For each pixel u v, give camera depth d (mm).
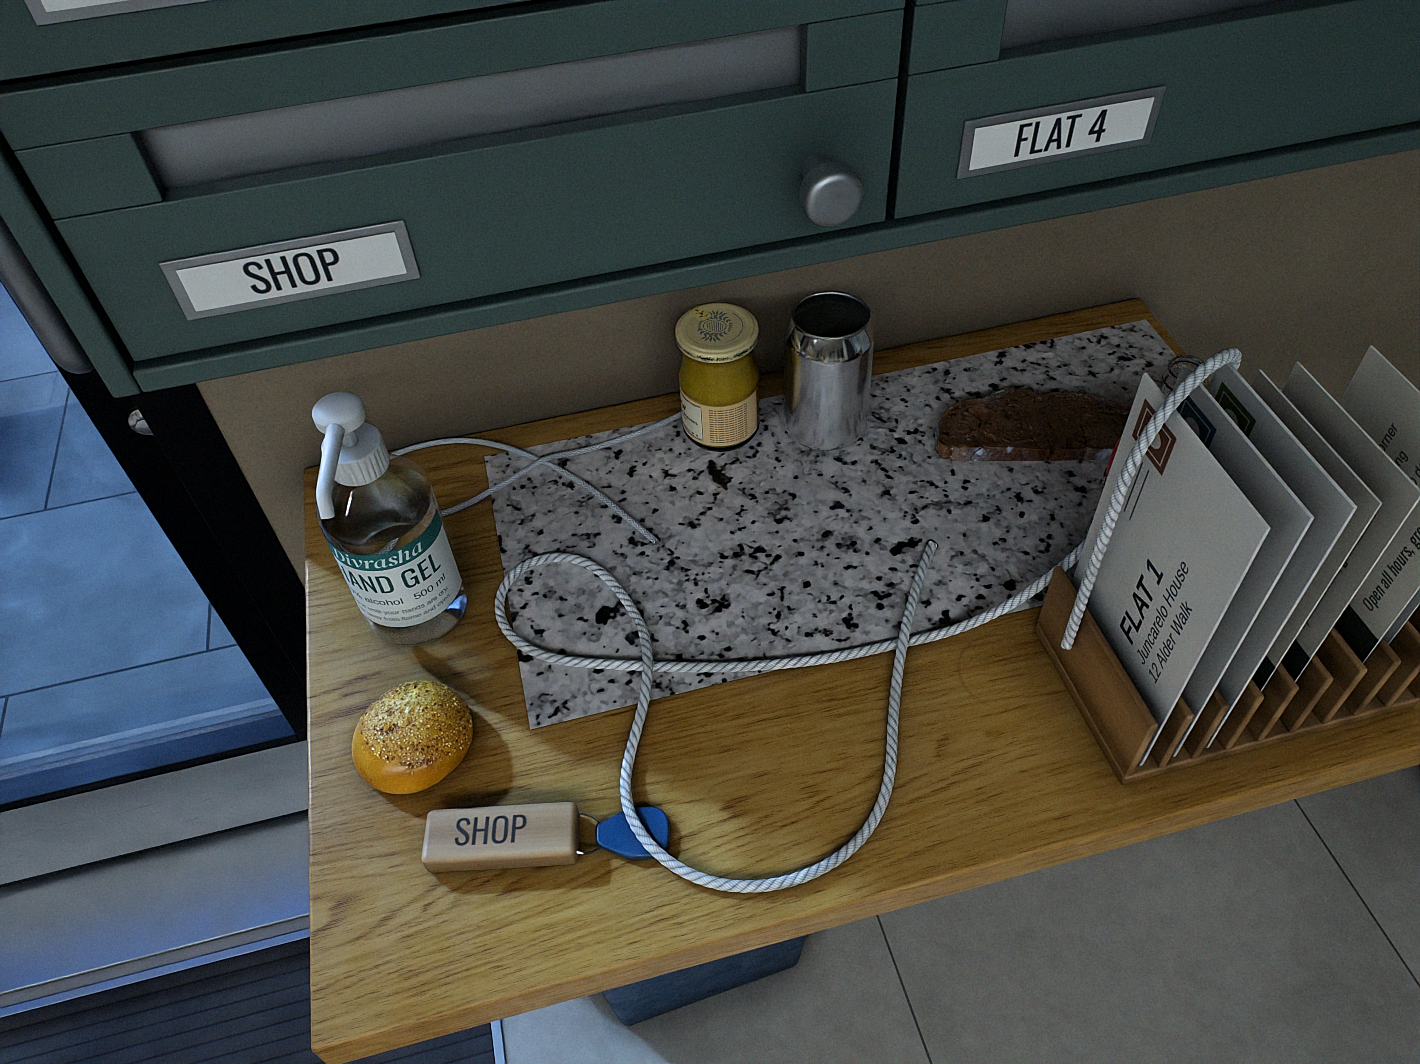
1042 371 898
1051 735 679
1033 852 631
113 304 429
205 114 385
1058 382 889
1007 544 779
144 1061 1308
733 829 647
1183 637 573
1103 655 640
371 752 658
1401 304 1064
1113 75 468
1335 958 1333
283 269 434
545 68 414
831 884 622
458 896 627
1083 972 1335
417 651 741
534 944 607
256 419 820
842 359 769
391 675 729
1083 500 804
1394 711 679
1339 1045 1269
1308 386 567
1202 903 1384
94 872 1468
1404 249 1006
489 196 435
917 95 451
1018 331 935
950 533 788
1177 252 935
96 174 391
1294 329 1050
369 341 467
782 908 614
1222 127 503
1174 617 577
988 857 629
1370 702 674
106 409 950
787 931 622
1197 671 608
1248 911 1375
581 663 720
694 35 408
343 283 446
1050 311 949
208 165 409
